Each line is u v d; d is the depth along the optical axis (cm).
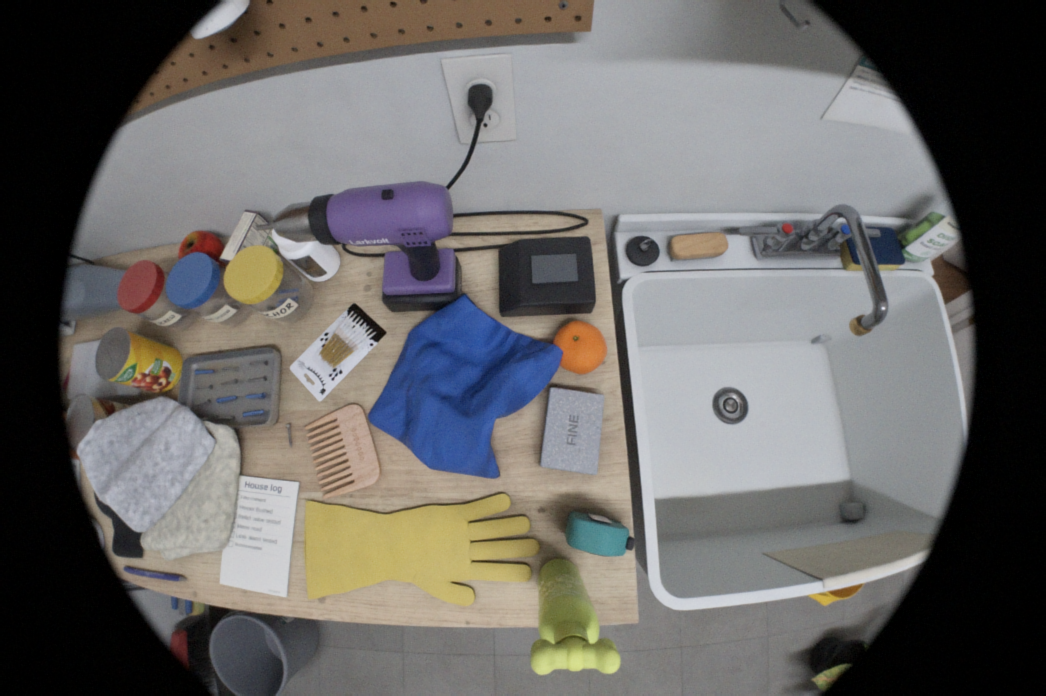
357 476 50.1
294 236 39.5
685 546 73.2
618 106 42.6
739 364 88.4
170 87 32.8
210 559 48.4
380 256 59.3
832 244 57.2
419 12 29.8
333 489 50.5
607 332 54.6
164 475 46.7
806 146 47.0
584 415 49.2
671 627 119.9
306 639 115.1
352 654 121.6
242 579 47.2
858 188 54.3
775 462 82.0
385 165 50.6
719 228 61.9
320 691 118.1
